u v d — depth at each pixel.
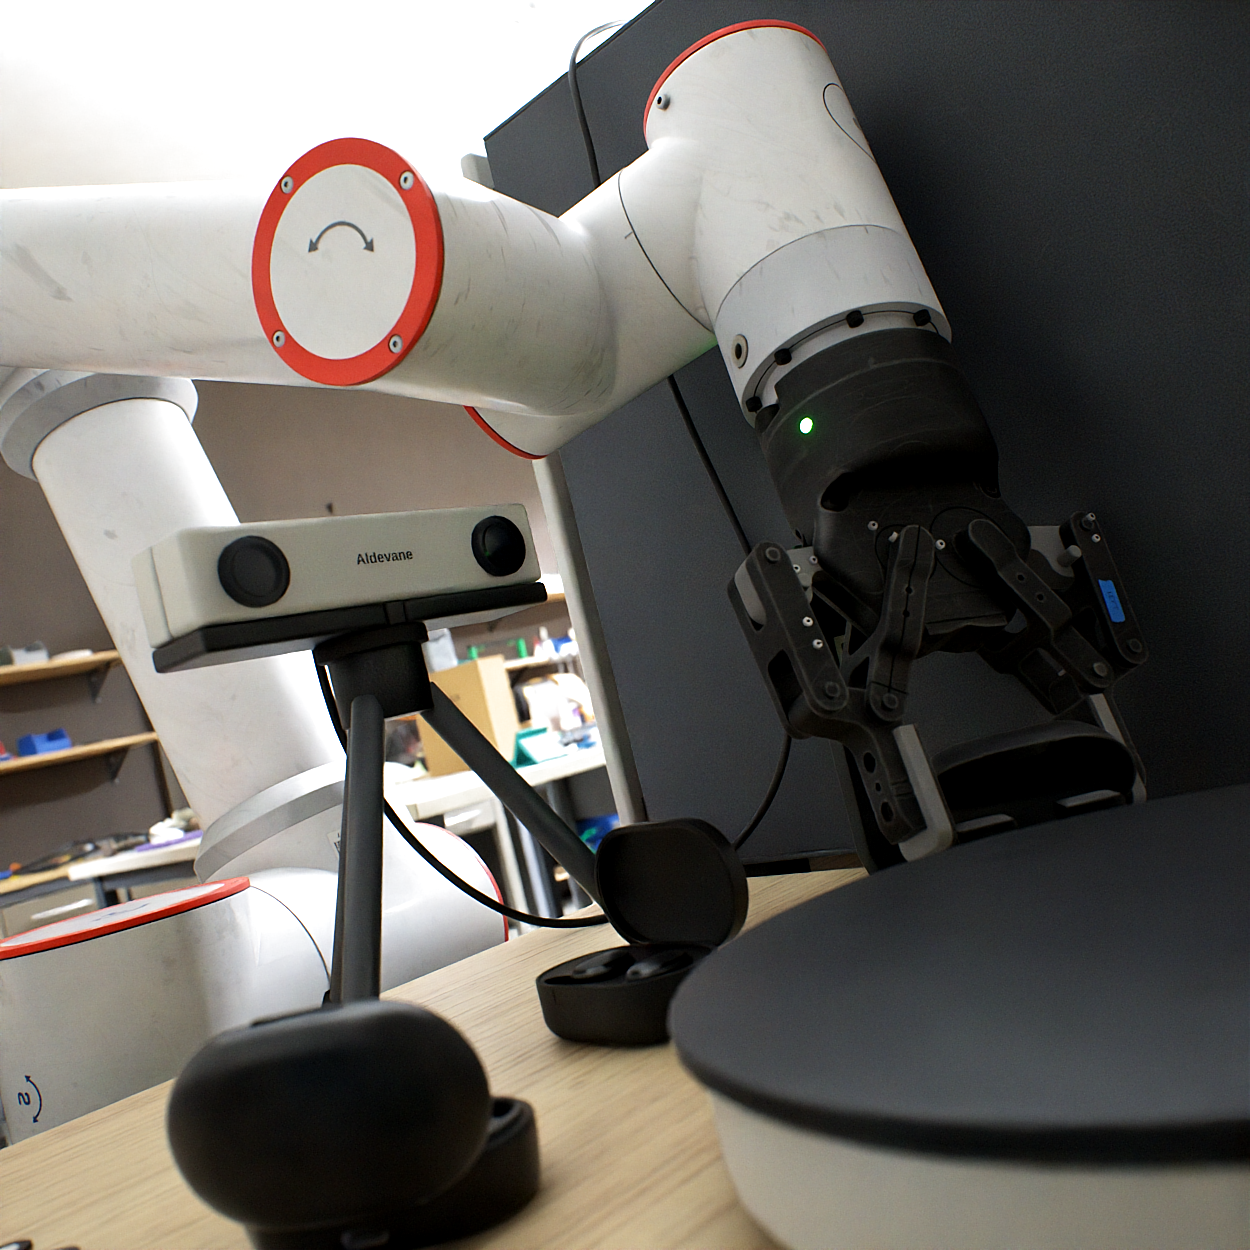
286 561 0.377
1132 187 0.444
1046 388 0.476
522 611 5.921
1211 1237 0.131
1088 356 0.463
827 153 0.439
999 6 0.468
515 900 4.644
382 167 0.390
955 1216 0.148
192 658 0.361
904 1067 0.163
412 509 5.587
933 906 0.250
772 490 0.571
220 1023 0.512
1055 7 0.454
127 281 0.459
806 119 0.444
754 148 0.442
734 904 0.350
